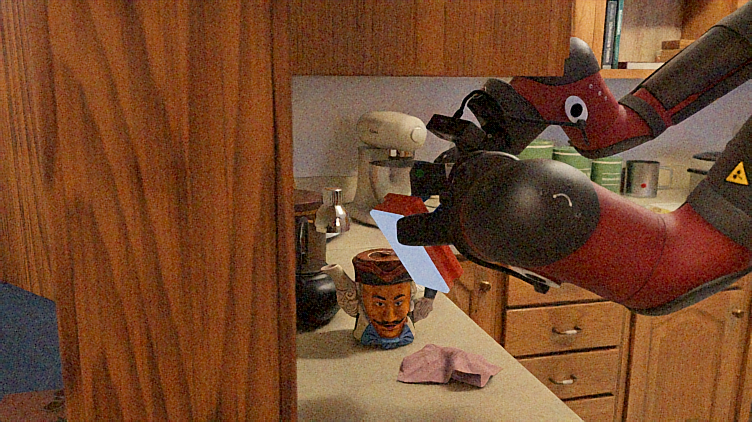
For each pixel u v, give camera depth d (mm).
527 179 498
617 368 2097
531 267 536
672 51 2381
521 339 1955
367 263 1079
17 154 829
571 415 887
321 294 1159
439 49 593
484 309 1901
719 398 2208
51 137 374
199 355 419
